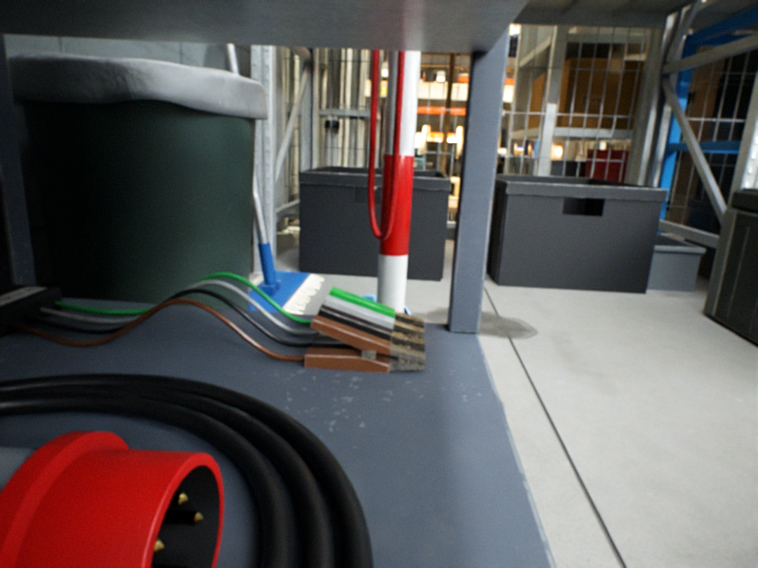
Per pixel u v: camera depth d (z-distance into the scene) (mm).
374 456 295
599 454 604
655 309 1203
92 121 557
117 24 403
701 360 906
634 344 968
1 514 151
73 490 161
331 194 1327
